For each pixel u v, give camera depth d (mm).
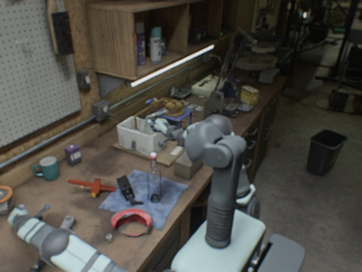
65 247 688
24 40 1192
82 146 1670
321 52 7509
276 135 3682
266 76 2686
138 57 1631
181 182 1422
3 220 1186
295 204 2602
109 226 1171
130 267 1014
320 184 2854
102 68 1582
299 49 7235
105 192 1347
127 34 1402
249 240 755
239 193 876
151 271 1156
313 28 7781
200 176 1466
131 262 1031
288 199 2657
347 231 2344
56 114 1436
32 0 1177
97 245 1090
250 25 3948
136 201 1258
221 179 637
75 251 684
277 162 3165
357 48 5807
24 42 1195
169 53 1927
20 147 1343
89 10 1452
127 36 1408
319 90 5109
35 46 1242
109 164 1538
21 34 1175
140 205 1276
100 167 1513
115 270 663
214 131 632
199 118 2033
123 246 1089
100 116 1697
